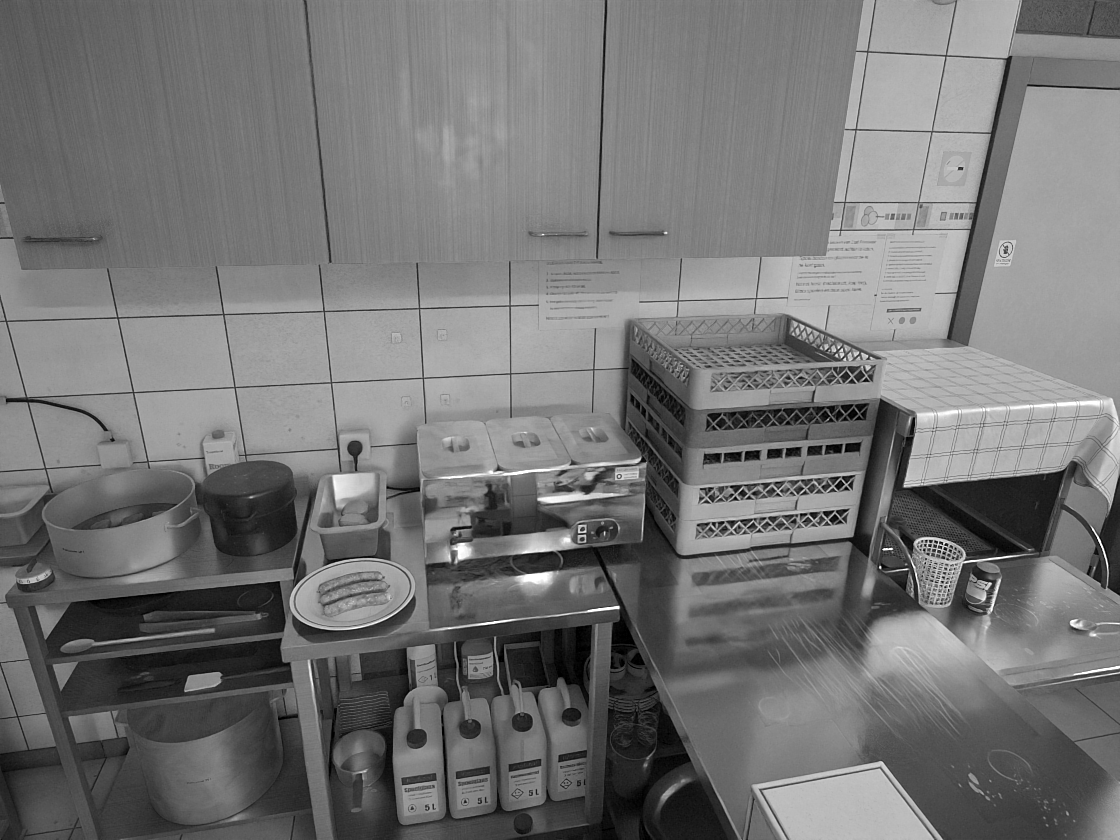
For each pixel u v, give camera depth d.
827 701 1.344
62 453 1.903
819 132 1.692
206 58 1.381
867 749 1.239
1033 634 1.660
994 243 2.275
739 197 1.707
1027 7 2.039
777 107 1.650
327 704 2.301
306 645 1.469
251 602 1.904
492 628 1.551
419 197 1.554
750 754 1.225
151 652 1.736
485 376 2.079
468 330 2.020
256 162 1.463
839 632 1.535
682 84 1.587
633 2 1.506
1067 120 2.176
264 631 1.795
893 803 0.682
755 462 1.743
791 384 1.826
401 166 1.524
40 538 1.828
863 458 1.810
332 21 1.403
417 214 1.566
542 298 2.030
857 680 1.398
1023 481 2.044
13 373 1.808
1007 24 2.035
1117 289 2.444
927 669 1.431
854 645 1.496
